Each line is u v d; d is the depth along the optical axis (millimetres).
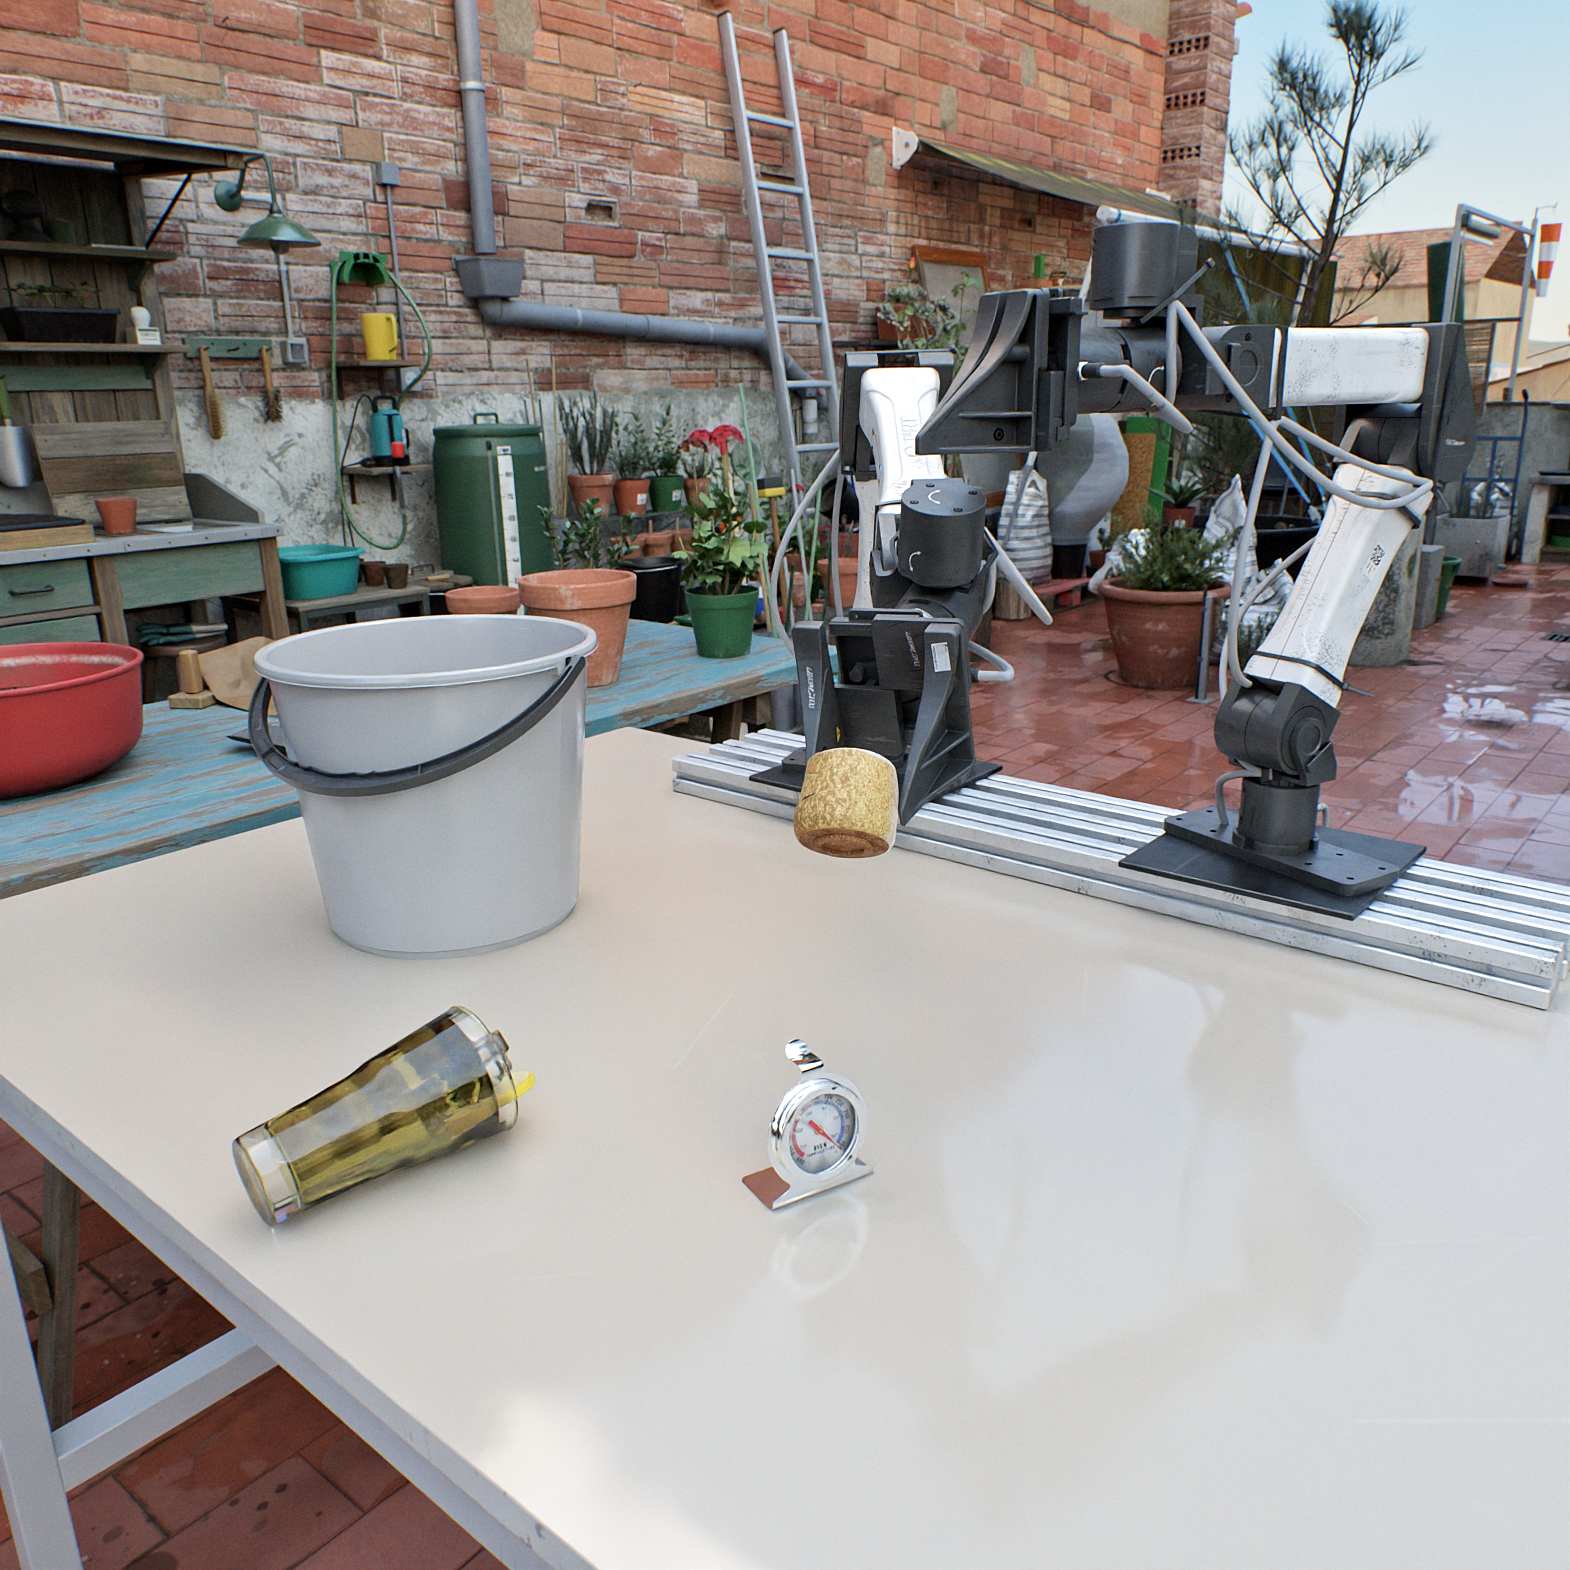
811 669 828
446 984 1008
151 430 3919
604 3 5112
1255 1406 576
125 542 3471
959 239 7283
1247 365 904
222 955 1070
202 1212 731
